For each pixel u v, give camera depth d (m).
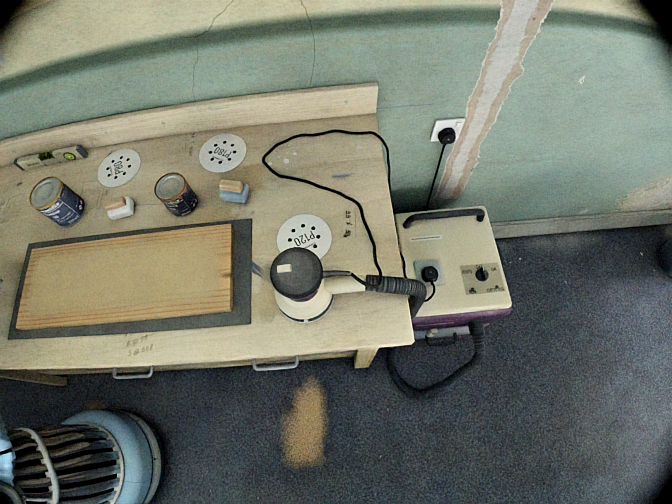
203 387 1.540
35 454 0.883
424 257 1.157
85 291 0.742
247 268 0.767
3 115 0.789
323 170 0.861
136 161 0.901
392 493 1.346
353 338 0.702
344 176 0.847
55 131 0.854
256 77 0.809
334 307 0.728
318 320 0.719
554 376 1.480
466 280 1.120
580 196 1.438
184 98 0.842
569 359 1.503
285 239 0.790
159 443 1.410
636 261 1.659
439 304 1.095
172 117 0.871
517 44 0.760
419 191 1.324
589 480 1.304
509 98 0.918
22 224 0.852
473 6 0.674
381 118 0.965
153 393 1.537
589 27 0.708
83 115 0.844
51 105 0.796
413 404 1.473
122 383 1.559
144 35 0.674
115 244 0.784
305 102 0.869
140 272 0.753
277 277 0.600
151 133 0.913
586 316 1.571
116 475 1.184
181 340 0.716
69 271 0.763
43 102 0.783
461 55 0.787
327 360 1.561
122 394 1.539
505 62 0.808
